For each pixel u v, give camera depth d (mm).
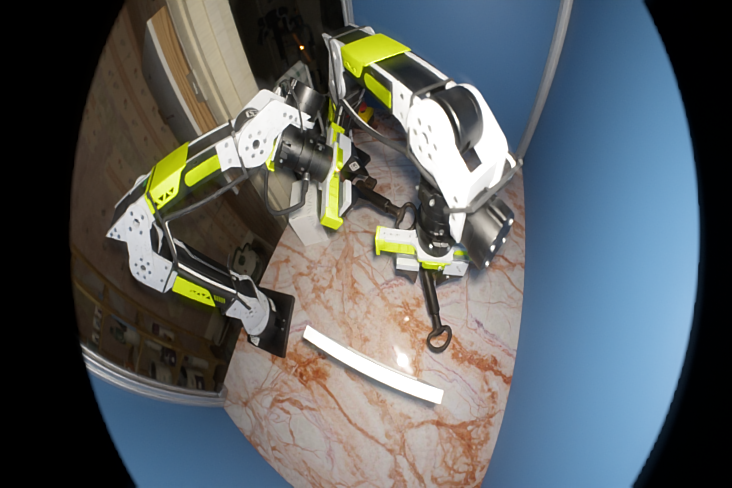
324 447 342
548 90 409
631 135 100
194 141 176
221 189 199
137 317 447
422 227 257
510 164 169
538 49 363
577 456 89
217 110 345
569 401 158
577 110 261
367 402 390
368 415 376
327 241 571
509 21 360
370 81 204
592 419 96
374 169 672
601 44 125
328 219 301
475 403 362
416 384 229
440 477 294
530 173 547
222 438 257
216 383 1041
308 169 300
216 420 291
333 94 359
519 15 328
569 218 292
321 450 339
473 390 376
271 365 429
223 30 236
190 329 972
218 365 1110
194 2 134
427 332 447
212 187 1064
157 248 154
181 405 211
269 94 246
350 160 380
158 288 155
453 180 161
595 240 197
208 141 181
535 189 493
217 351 1161
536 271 406
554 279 314
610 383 91
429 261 279
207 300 248
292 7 1973
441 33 496
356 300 494
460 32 466
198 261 247
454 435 337
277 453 325
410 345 439
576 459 87
